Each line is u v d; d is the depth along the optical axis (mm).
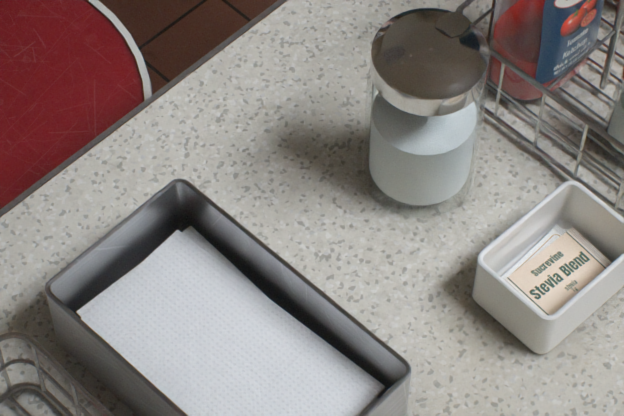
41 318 1037
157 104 1130
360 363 998
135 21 2357
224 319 1006
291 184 1094
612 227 1039
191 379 984
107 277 1029
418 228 1076
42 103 1442
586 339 1032
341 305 1044
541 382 1015
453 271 1058
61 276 985
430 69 984
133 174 1098
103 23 1500
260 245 997
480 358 1024
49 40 1480
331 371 987
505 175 1100
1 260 1060
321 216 1081
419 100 982
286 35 1164
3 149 1416
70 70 1461
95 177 1096
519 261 1051
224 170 1100
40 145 1417
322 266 1060
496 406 1006
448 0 1183
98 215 1080
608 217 1036
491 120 1125
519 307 1002
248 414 971
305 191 1091
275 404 975
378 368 983
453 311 1042
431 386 1013
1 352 965
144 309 1010
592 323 1038
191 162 1103
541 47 1076
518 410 1004
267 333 1001
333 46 1159
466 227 1077
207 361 991
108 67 1464
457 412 1003
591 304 1023
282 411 972
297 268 1059
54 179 1095
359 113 1127
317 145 1112
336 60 1152
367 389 981
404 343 1029
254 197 1088
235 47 1158
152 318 1006
